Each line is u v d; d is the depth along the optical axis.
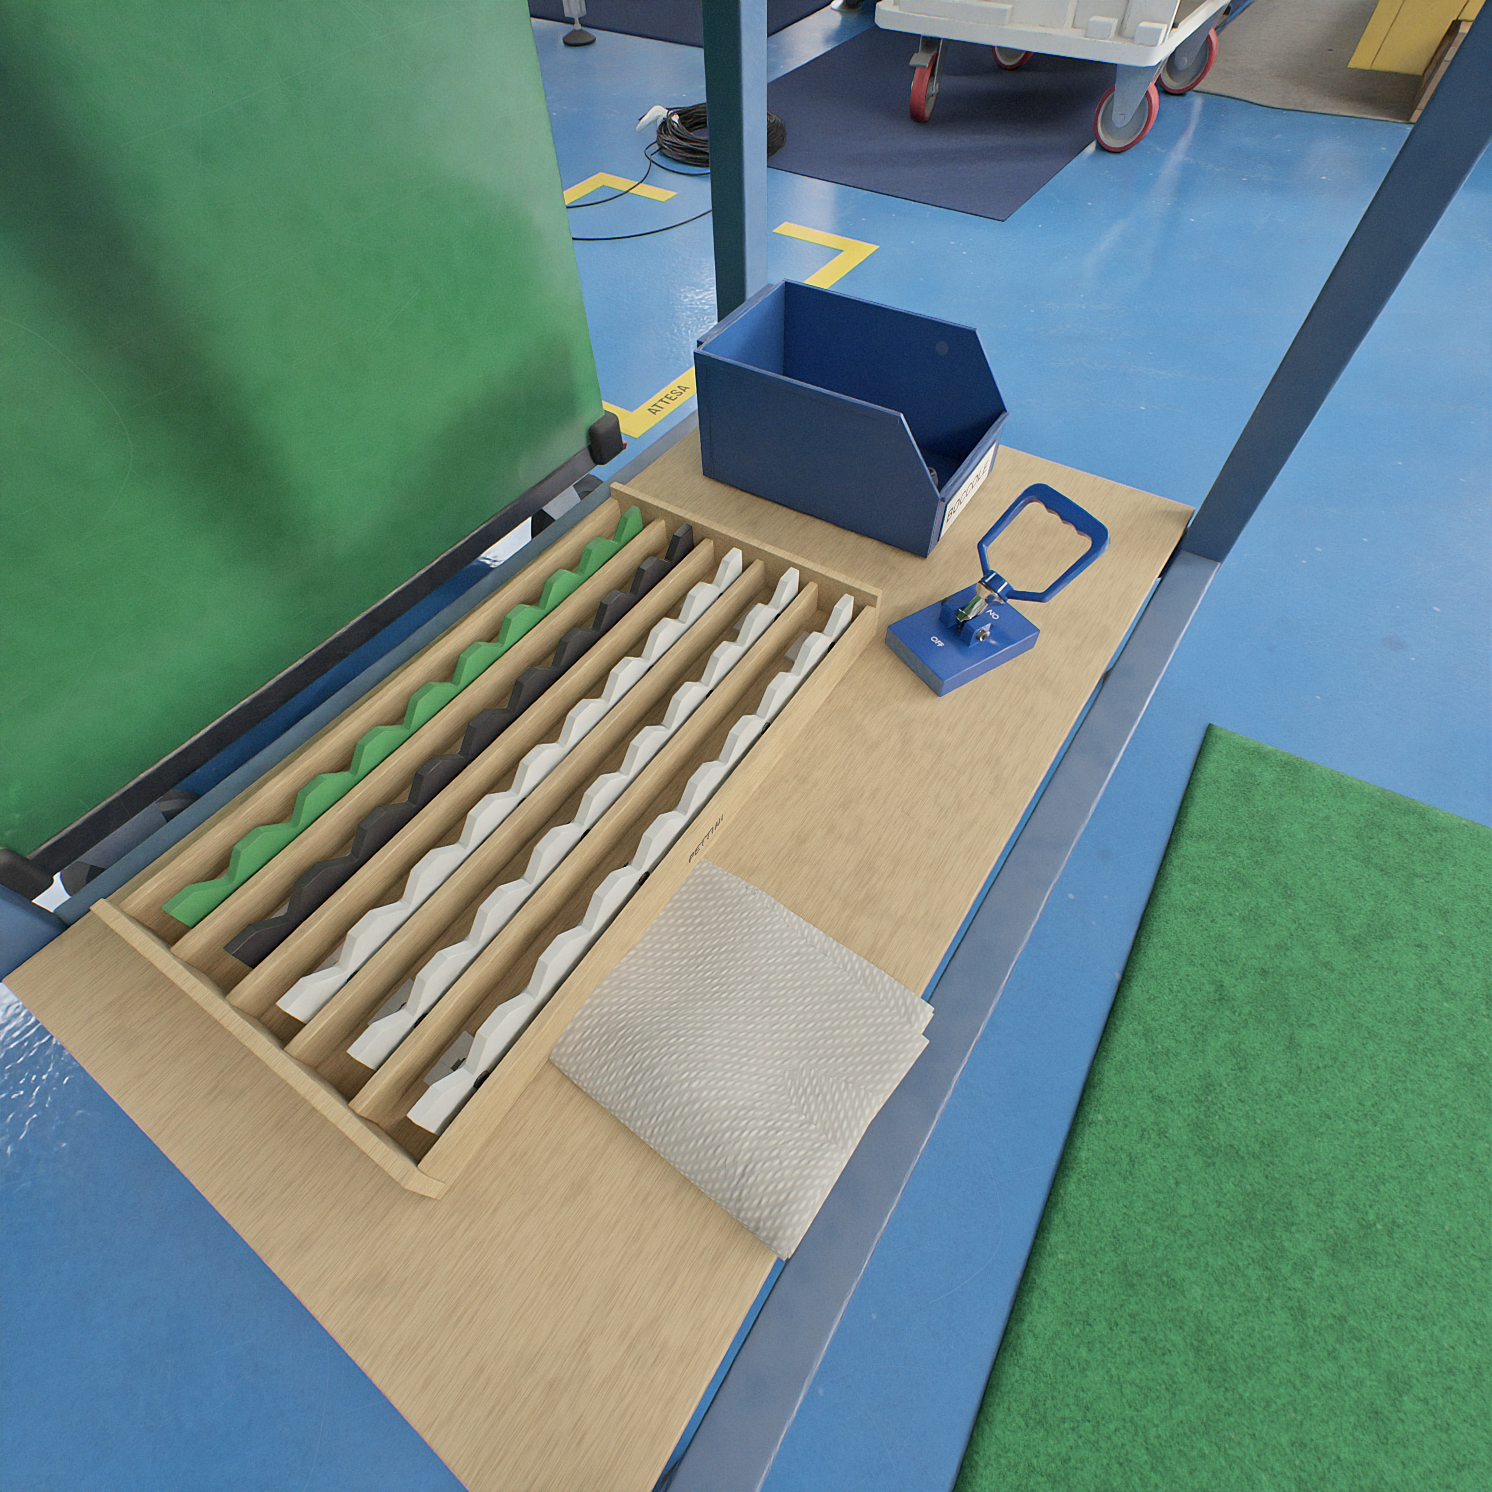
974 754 0.571
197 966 0.473
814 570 0.619
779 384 0.646
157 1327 0.568
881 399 0.771
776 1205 0.383
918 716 0.593
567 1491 0.349
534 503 0.837
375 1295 0.391
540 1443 0.358
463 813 0.538
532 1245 0.401
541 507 0.849
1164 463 1.124
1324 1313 0.555
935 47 1.808
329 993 0.444
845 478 0.678
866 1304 0.563
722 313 0.832
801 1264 0.409
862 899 0.507
